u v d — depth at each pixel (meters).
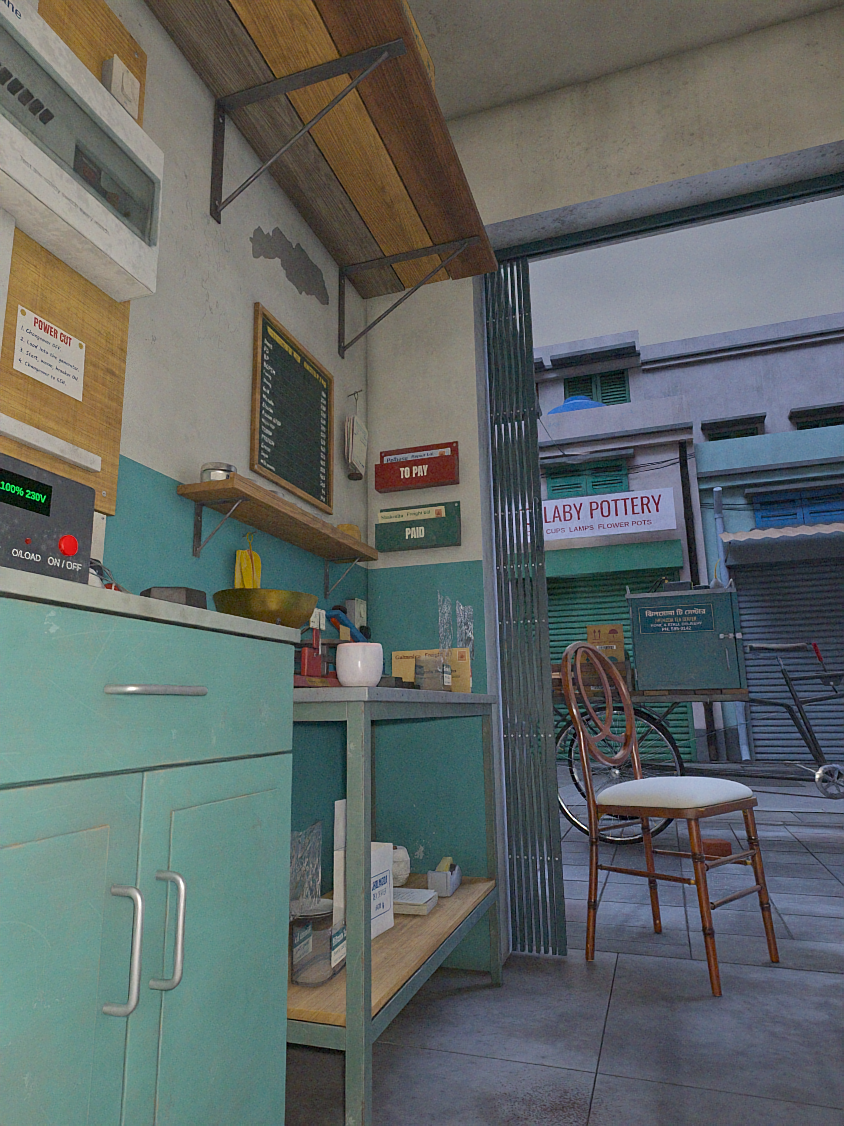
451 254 2.233
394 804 2.134
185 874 0.769
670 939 2.210
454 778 2.091
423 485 2.271
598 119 2.353
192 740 0.804
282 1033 0.931
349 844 1.121
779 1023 1.621
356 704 1.162
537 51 2.287
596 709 3.882
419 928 1.494
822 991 1.798
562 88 2.420
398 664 1.899
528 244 2.505
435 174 1.901
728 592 3.837
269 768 0.954
